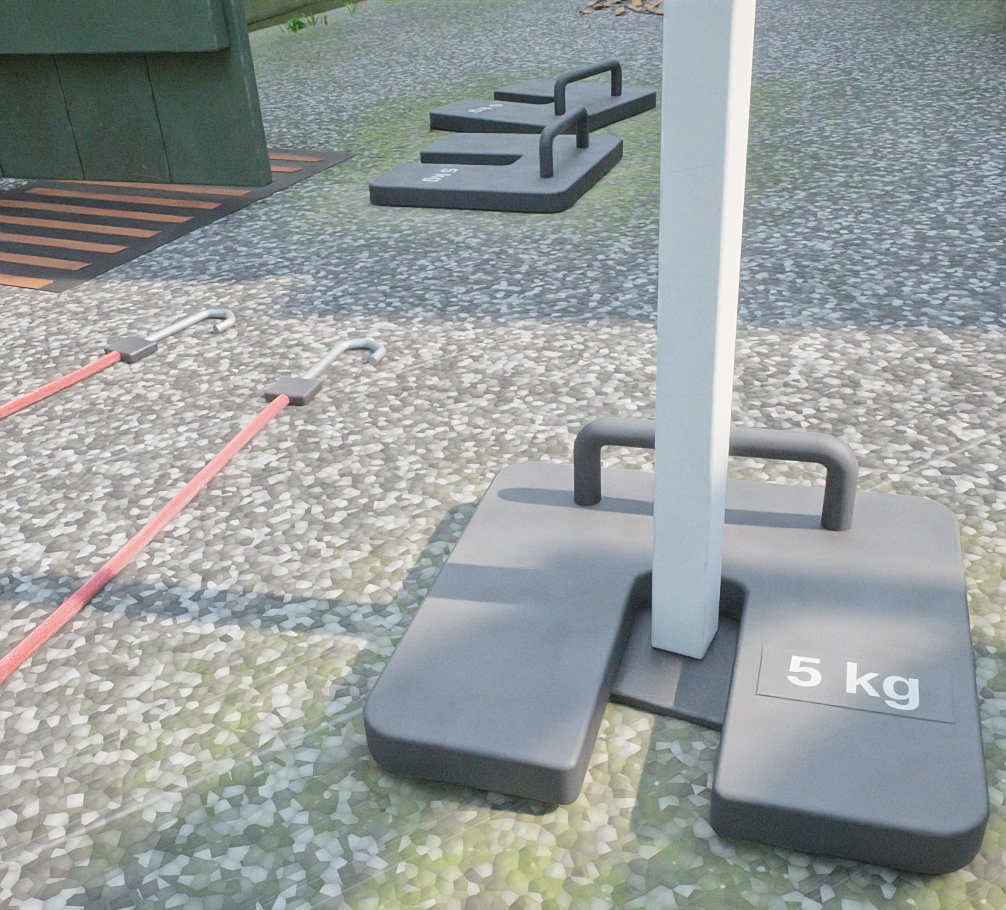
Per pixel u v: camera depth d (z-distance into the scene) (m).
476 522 0.540
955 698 0.408
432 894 0.384
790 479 0.605
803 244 0.934
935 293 0.818
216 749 0.456
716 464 0.425
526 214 1.071
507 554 0.514
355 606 0.535
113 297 0.954
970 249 0.892
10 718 0.483
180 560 0.583
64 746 0.465
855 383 0.700
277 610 0.537
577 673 0.437
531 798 0.409
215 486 0.649
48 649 0.524
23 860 0.412
